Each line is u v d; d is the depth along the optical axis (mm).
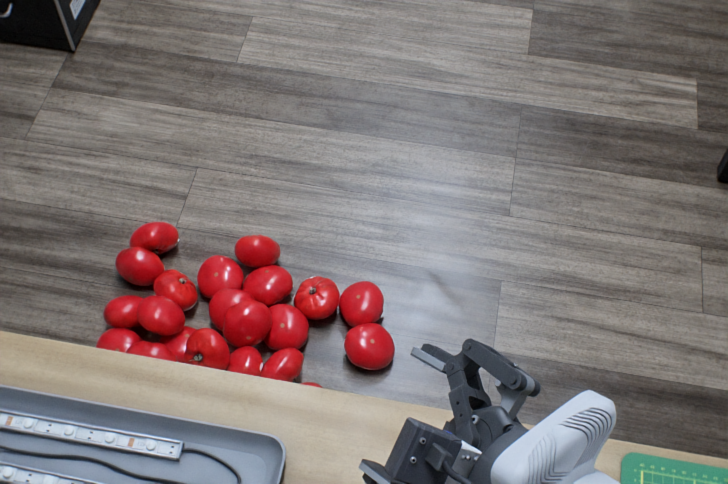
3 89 2300
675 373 1883
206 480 843
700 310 1968
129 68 2346
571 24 2457
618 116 2275
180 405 887
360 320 1880
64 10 2270
